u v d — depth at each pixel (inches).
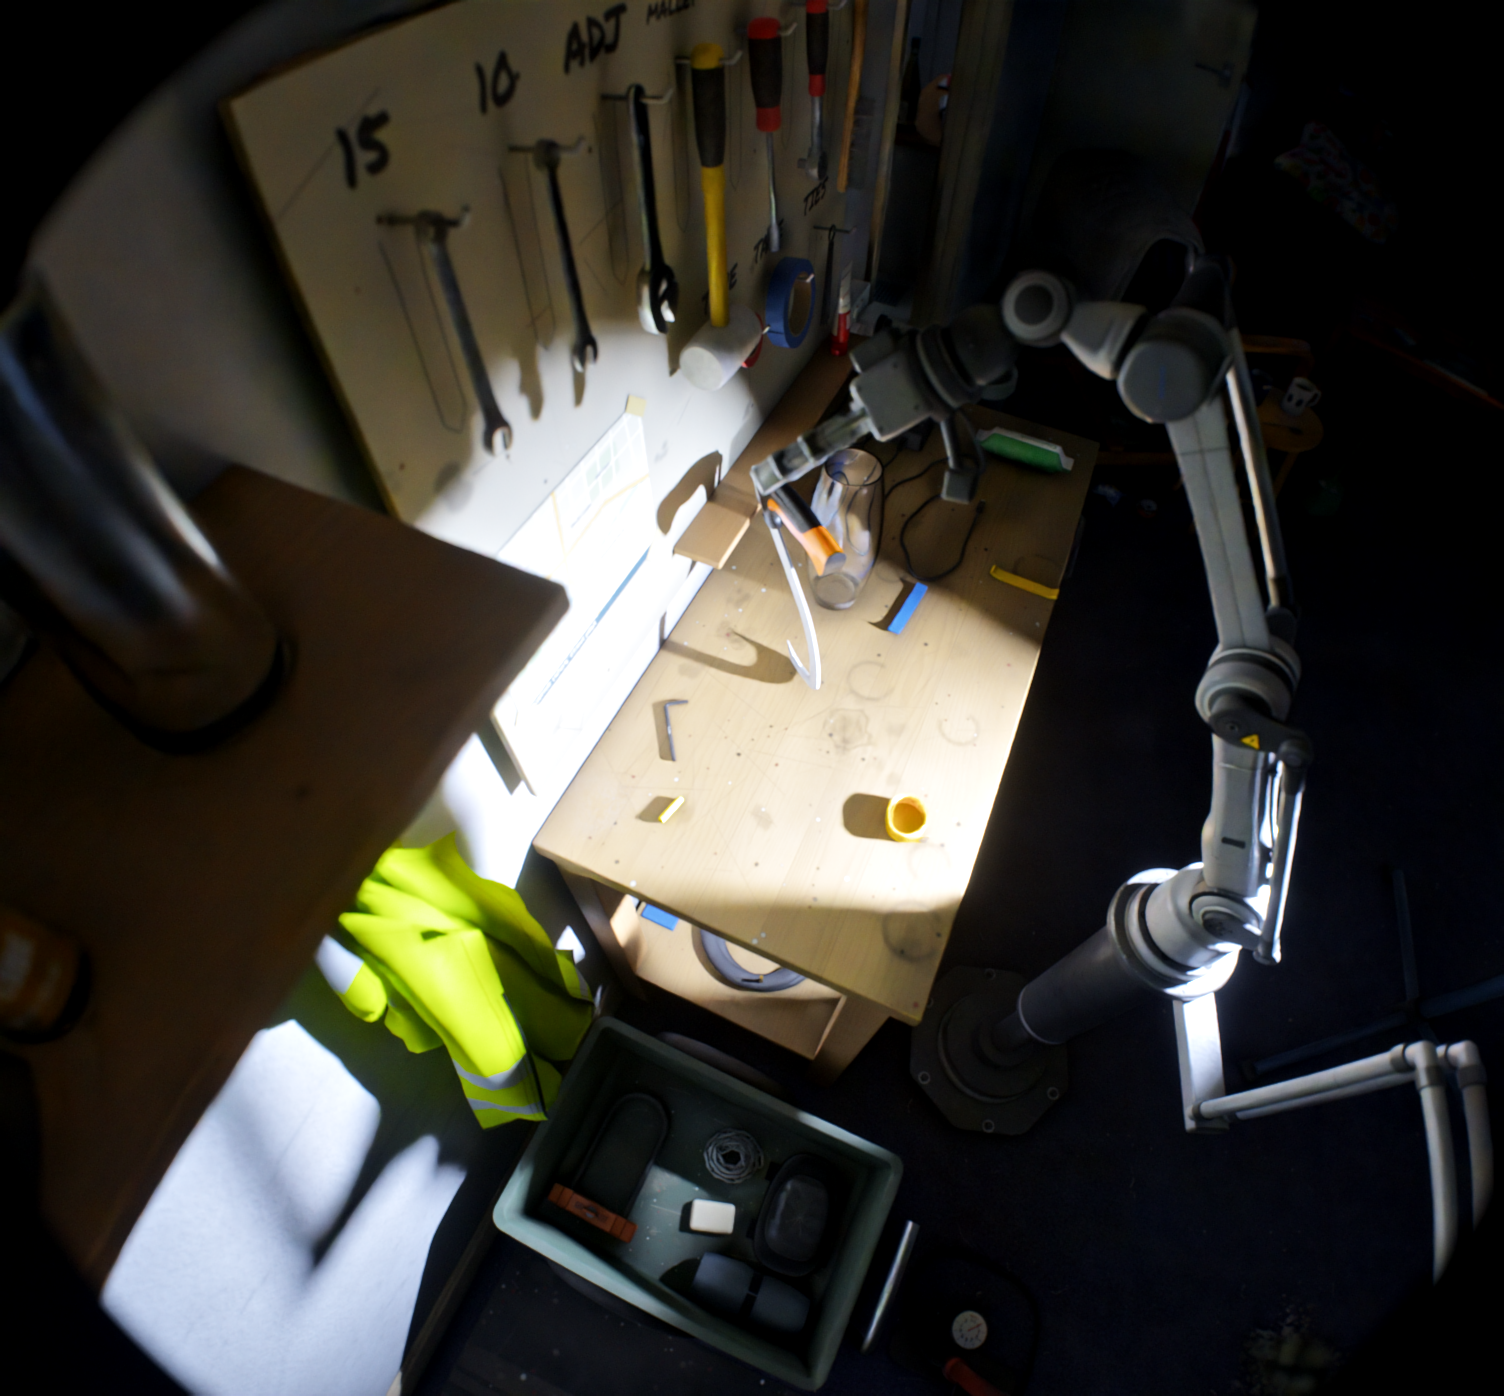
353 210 15.51
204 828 11.68
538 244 21.62
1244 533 21.54
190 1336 24.38
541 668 31.42
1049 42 97.44
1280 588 23.32
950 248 88.52
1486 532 107.02
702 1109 56.60
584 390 26.95
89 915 10.80
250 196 13.52
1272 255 133.22
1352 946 71.61
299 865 11.41
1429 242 129.14
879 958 36.62
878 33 41.29
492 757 32.92
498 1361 52.76
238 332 15.42
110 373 13.13
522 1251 57.18
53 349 7.59
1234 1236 57.91
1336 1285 54.98
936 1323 55.10
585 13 18.96
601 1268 44.61
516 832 37.70
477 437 22.63
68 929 10.65
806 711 44.23
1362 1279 54.97
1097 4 99.71
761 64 26.16
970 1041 62.95
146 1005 10.13
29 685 13.12
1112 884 75.23
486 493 24.06
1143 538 102.10
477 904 27.50
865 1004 36.61
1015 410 116.81
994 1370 52.77
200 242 13.70
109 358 12.99
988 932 72.46
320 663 13.49
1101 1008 42.33
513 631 13.95
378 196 15.94
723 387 38.13
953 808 41.04
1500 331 118.38
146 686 10.77
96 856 11.33
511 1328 54.11
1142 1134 62.67
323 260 15.39
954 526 52.78
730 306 32.27
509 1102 36.10
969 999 64.84
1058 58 107.88
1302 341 94.06
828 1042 49.02
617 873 38.68
